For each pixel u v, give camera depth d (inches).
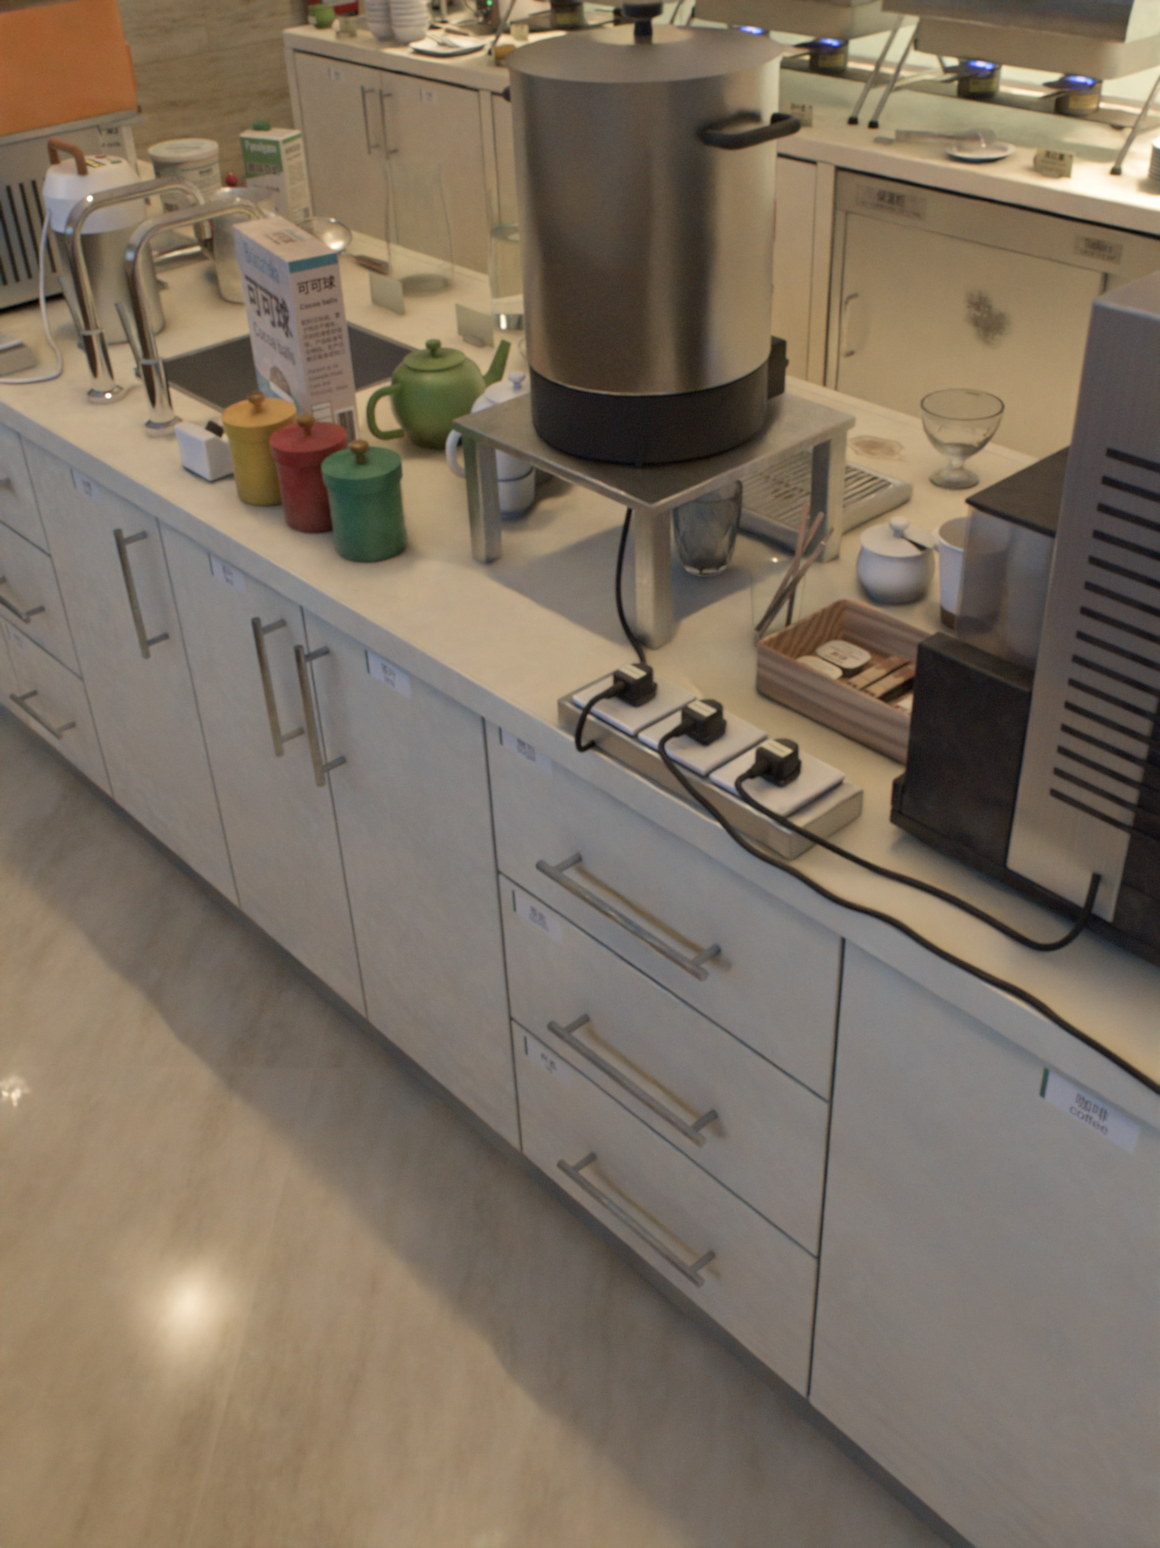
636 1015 66.43
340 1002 98.66
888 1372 63.04
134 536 84.48
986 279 135.06
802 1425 74.84
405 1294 81.80
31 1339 80.47
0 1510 72.95
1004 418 139.61
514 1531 71.15
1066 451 49.62
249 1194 87.62
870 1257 60.54
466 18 198.53
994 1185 52.94
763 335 63.39
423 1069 92.94
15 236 101.31
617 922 61.04
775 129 56.38
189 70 235.78
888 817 54.99
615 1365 77.89
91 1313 81.61
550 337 62.40
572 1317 80.25
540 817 65.62
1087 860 47.75
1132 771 45.07
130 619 91.96
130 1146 90.86
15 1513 72.80
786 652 62.20
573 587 69.66
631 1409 75.89
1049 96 130.55
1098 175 128.63
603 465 64.02
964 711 49.03
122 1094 94.25
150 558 85.83
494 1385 77.25
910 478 77.45
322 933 89.64
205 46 235.90
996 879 51.06
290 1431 75.66
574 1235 84.44
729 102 56.42
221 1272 83.39
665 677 63.17
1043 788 47.89
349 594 69.96
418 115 183.56
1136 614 42.75
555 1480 73.07
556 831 65.10
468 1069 82.05
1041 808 48.29
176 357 95.50
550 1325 79.92
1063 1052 46.59
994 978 47.76
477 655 65.17
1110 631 43.63
